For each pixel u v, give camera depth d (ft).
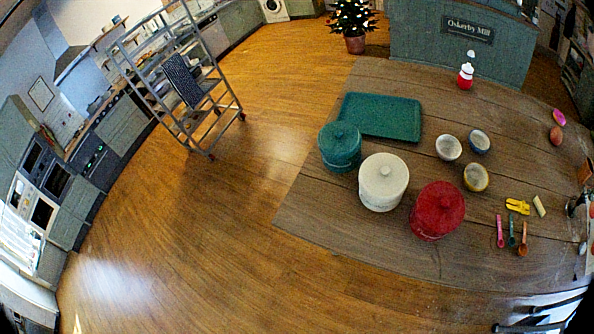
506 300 1.619
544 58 4.452
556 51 3.378
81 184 5.932
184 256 4.592
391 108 2.308
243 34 12.582
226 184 5.711
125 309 3.678
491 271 0.918
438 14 4.461
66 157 5.107
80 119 6.601
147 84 3.911
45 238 4.492
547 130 1.217
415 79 2.507
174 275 4.282
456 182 1.534
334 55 8.379
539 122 1.345
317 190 1.964
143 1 7.627
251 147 6.323
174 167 6.859
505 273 0.822
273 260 4.067
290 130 6.295
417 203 1.309
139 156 8.174
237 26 11.961
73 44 5.142
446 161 1.694
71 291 4.129
